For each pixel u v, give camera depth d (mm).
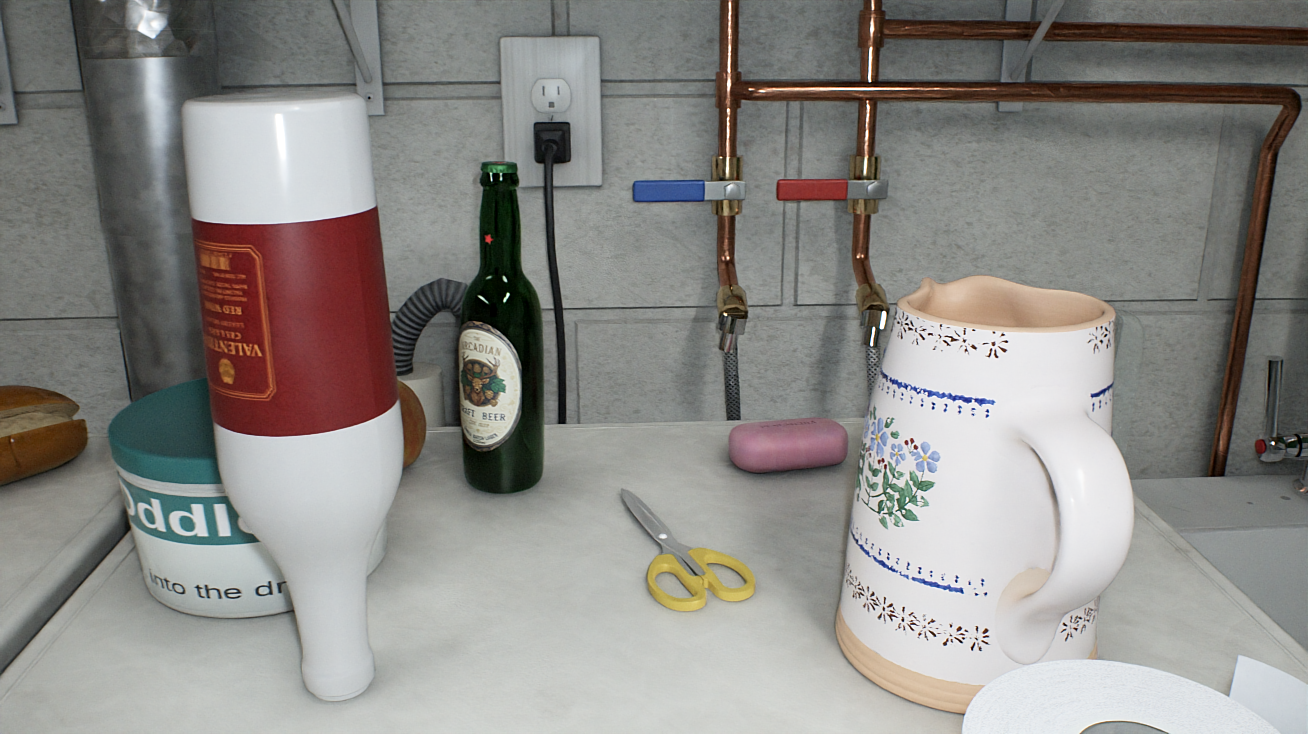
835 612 586
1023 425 447
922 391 476
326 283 427
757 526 686
